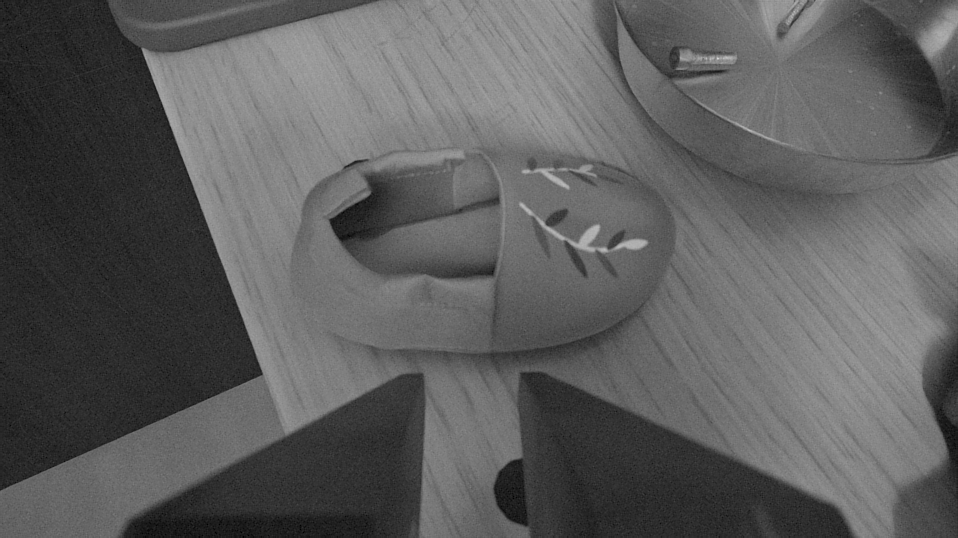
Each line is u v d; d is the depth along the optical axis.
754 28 0.291
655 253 0.210
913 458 0.211
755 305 0.235
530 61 0.289
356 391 0.209
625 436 0.100
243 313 0.221
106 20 0.533
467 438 0.204
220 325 0.944
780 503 0.072
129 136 0.627
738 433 0.211
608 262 0.201
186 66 0.273
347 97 0.271
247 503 0.074
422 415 0.152
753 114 0.265
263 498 0.076
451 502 0.194
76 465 1.034
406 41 0.289
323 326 0.219
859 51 0.289
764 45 0.286
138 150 0.645
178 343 0.928
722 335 0.228
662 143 0.270
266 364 0.212
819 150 0.258
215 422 1.082
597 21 0.305
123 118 0.609
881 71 0.283
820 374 0.224
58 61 0.540
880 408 0.219
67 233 0.682
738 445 0.209
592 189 0.208
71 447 1.004
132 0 0.269
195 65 0.273
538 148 0.264
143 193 0.689
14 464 0.965
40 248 0.680
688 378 0.220
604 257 0.200
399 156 0.202
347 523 0.070
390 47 0.287
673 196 0.257
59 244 0.688
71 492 1.014
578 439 0.099
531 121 0.271
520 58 0.289
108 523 0.996
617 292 0.203
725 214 0.255
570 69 0.288
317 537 0.069
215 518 0.070
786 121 0.265
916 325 0.236
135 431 1.066
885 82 0.280
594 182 0.211
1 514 0.993
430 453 0.201
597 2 0.311
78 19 0.522
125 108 0.603
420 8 0.300
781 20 0.288
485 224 0.237
